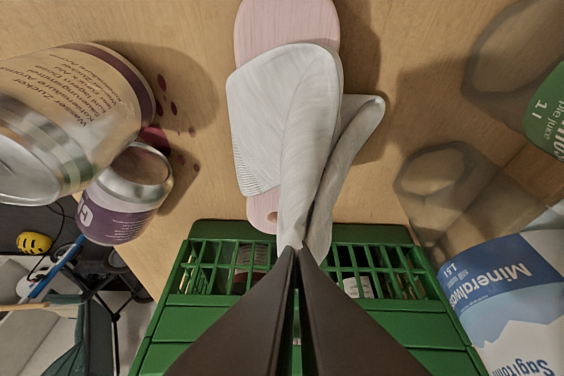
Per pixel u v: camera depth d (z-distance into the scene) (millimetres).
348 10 160
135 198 197
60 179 119
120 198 194
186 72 187
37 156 108
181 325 214
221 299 232
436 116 211
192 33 169
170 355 197
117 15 164
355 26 166
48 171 117
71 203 1578
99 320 1618
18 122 105
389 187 270
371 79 190
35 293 1277
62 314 1708
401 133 223
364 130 168
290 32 122
